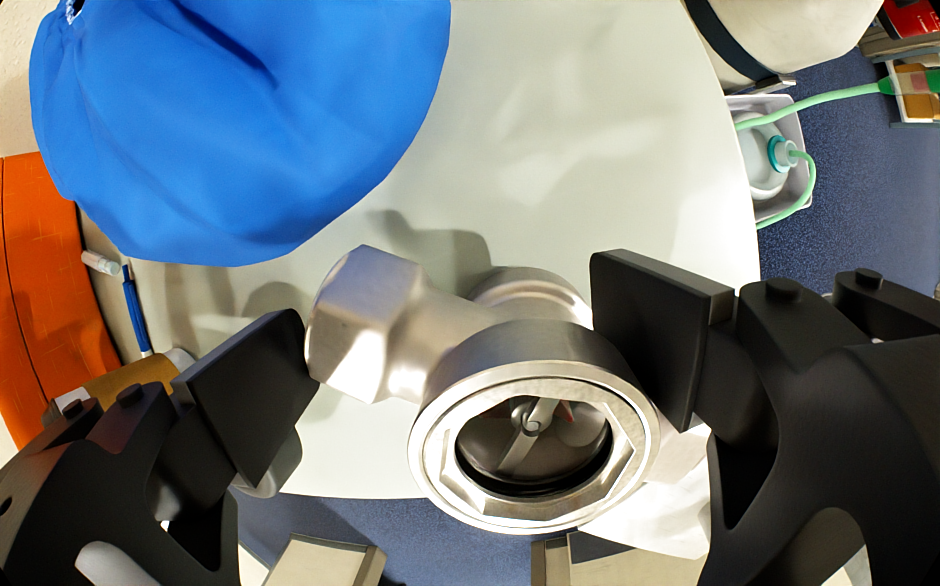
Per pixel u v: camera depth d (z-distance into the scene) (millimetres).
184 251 58
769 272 771
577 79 77
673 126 76
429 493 51
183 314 126
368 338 57
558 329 50
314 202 63
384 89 56
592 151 83
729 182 77
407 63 57
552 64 77
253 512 1745
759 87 165
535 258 94
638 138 79
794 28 75
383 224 98
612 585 842
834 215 635
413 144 89
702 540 367
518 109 82
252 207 55
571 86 78
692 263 87
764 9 85
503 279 86
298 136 57
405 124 68
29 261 68
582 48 73
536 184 88
